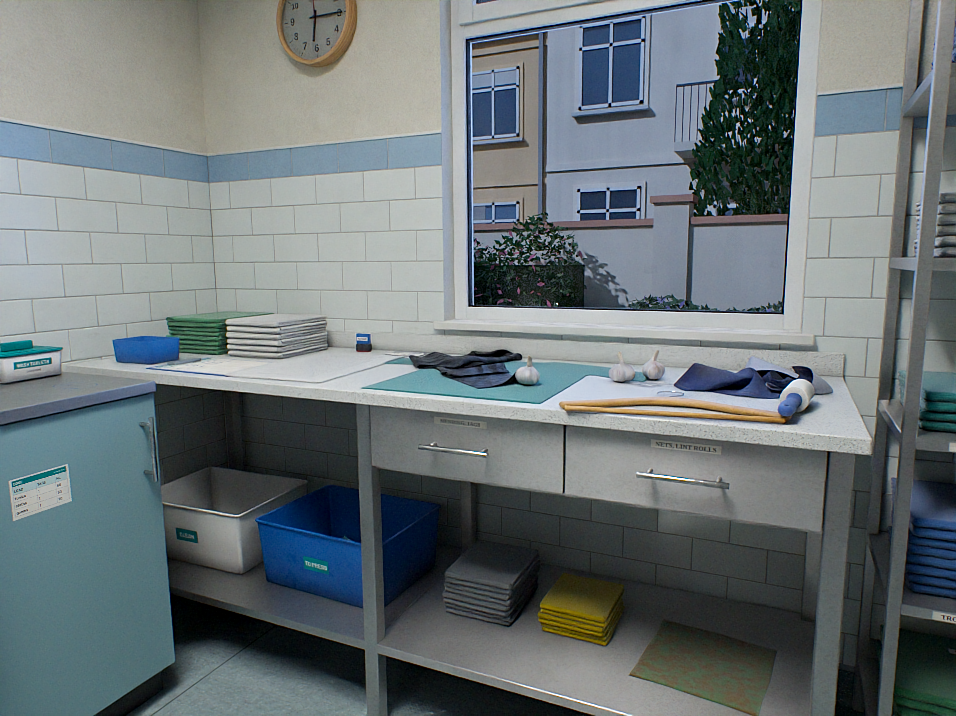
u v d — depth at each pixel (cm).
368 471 160.5
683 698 145.3
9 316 188.9
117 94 215.3
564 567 207.4
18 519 143.5
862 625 173.2
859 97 159.9
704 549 190.6
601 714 142.9
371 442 158.3
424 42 206.0
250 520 204.9
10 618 143.1
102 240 213.3
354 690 187.0
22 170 189.9
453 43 209.9
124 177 219.1
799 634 169.5
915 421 129.7
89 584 159.4
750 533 184.6
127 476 167.2
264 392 167.2
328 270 233.2
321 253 233.5
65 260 202.7
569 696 146.3
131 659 171.2
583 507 204.6
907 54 152.7
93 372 194.4
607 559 203.6
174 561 213.9
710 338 179.7
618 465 133.2
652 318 195.3
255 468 261.1
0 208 185.2
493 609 174.5
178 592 196.3
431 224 213.5
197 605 233.9
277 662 200.3
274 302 245.5
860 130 160.8
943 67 120.3
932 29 152.2
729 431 120.8
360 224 225.0
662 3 182.6
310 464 248.8
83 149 205.9
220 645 209.5
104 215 213.4
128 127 219.5
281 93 231.4
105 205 213.6
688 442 126.7
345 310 232.4
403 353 214.8
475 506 217.6
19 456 143.0
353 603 184.7
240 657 203.0
